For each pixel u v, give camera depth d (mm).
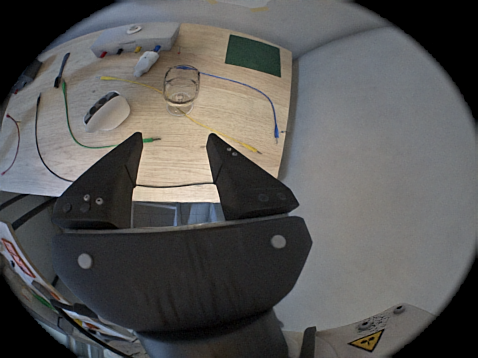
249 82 269
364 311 121
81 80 123
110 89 172
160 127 248
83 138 188
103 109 118
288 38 204
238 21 149
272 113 316
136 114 220
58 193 190
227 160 81
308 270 301
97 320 339
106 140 213
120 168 57
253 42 218
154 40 121
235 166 78
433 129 65
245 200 63
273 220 57
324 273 255
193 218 1256
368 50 90
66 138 167
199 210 1251
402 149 132
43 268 333
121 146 68
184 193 311
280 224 56
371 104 163
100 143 210
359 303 144
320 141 302
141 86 198
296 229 57
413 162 116
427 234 82
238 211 64
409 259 99
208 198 334
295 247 50
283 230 54
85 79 128
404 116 110
